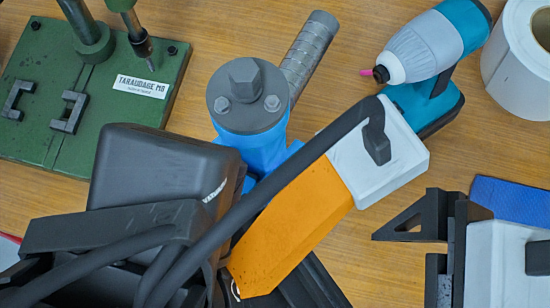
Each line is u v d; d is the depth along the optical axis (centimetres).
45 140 70.0
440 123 69.2
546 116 70.9
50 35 75.9
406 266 65.9
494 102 73.5
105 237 19.9
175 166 21.1
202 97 74.3
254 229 26.6
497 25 68.4
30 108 71.8
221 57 76.4
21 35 76.1
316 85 74.7
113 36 74.3
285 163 17.1
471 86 74.4
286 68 51.7
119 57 74.3
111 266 20.6
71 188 70.0
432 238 32.9
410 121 65.6
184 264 16.7
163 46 74.7
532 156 70.7
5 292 17.6
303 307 29.0
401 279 65.4
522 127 72.2
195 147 21.1
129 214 20.4
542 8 66.6
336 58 76.1
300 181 24.4
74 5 63.7
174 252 19.4
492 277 17.9
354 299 64.6
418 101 65.3
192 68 75.9
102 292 20.7
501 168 70.2
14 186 70.1
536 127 72.2
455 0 53.2
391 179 22.2
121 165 21.4
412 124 65.6
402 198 69.0
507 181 69.0
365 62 75.9
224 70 43.1
